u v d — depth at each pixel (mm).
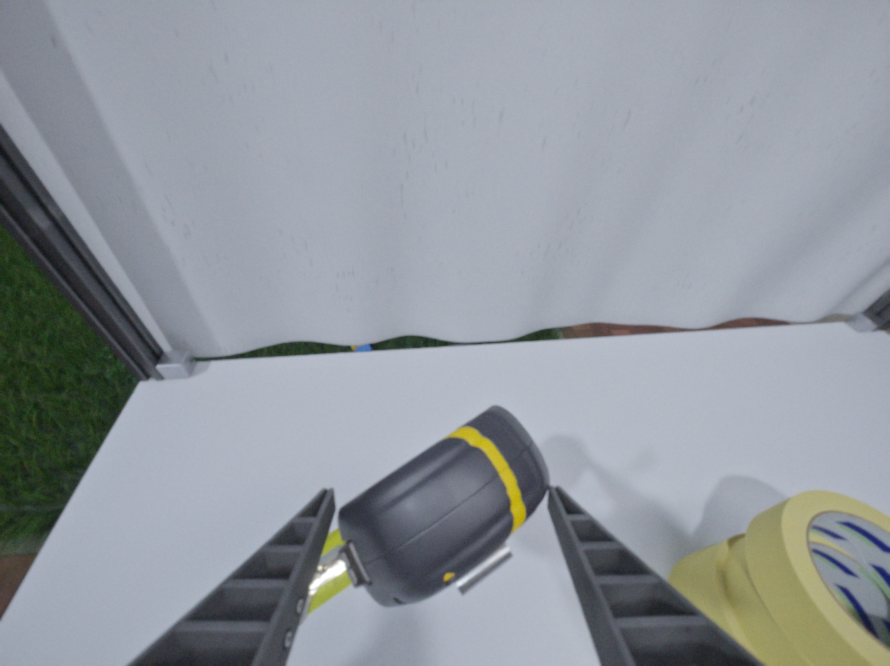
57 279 316
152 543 304
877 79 334
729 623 232
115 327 362
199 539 309
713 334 559
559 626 281
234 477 351
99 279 342
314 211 357
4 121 270
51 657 247
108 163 294
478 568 108
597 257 457
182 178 312
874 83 337
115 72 253
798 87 341
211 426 389
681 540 333
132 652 252
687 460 395
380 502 106
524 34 277
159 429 382
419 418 414
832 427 439
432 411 422
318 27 255
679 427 427
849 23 306
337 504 339
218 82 279
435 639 270
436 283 446
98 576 284
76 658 248
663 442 410
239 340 456
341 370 459
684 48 299
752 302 568
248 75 280
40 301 1687
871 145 382
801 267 526
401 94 296
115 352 386
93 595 275
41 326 1574
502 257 419
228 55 269
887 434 436
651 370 493
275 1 247
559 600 293
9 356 1437
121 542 303
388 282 434
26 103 263
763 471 390
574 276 475
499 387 455
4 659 244
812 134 370
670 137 358
